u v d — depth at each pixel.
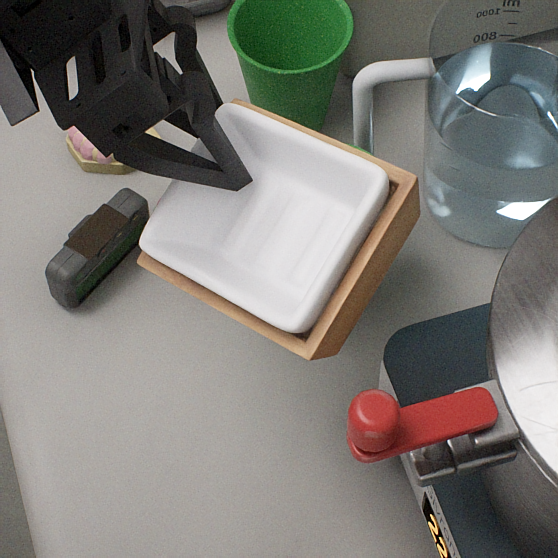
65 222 0.994
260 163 0.712
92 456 0.901
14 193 1.008
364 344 0.941
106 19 0.645
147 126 0.650
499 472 0.759
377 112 1.042
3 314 0.956
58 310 0.957
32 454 0.903
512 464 0.733
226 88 1.055
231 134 0.707
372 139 0.925
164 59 0.649
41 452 0.903
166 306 0.958
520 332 0.697
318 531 0.873
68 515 0.880
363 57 1.020
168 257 0.687
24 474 0.901
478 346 0.854
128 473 0.895
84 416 0.916
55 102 0.624
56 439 0.907
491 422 0.672
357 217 0.636
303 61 1.022
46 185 1.011
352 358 0.935
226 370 0.932
